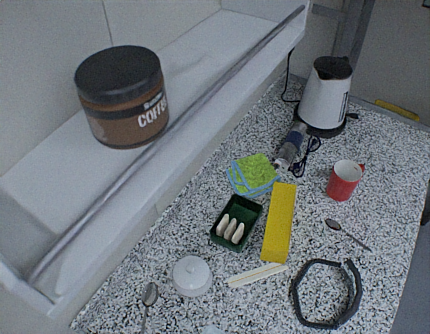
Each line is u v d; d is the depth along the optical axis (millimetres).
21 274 286
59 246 256
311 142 1008
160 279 763
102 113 347
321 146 1040
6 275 220
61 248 257
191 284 682
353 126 1102
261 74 495
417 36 1605
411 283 1626
